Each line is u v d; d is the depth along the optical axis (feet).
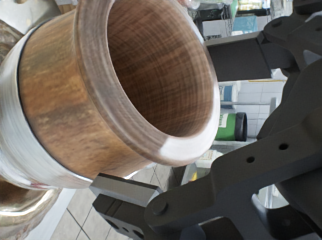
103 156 0.438
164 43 0.555
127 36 0.560
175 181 11.533
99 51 0.369
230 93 14.046
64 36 0.417
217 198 0.303
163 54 0.566
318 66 0.379
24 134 0.449
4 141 0.489
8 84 0.457
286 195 0.323
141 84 0.609
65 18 0.447
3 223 0.918
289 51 0.492
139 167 0.486
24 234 1.071
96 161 0.447
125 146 0.413
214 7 10.370
